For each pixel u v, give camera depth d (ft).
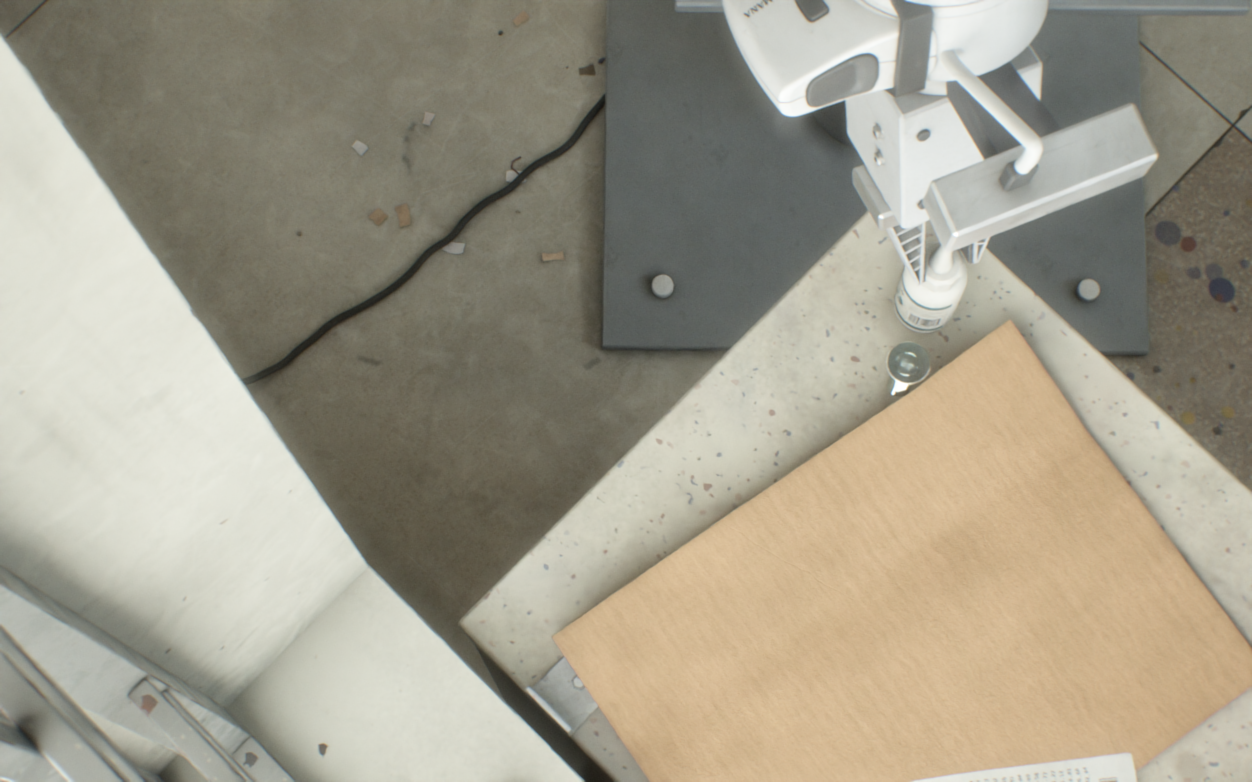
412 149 6.933
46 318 2.194
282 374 6.798
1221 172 6.882
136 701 3.092
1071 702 4.024
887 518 4.077
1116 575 4.065
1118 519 4.082
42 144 1.929
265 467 3.098
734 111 6.893
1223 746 4.018
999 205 3.249
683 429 4.146
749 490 4.122
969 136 3.522
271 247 6.877
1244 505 4.104
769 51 3.312
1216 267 6.823
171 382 2.582
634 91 6.911
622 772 4.024
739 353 4.173
